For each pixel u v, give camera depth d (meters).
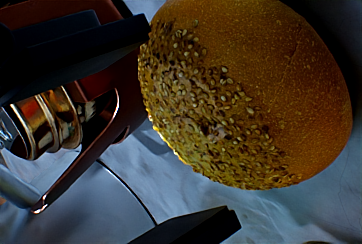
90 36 0.149
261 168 0.175
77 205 0.339
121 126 0.245
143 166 0.318
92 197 0.343
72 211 0.336
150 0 0.218
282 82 0.158
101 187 0.347
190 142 0.185
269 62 0.158
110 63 0.177
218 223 0.158
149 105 0.191
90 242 0.333
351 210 0.214
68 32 0.155
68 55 0.143
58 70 0.145
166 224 0.177
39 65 0.138
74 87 0.223
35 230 0.327
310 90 0.159
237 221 0.162
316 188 0.221
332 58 0.163
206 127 0.177
